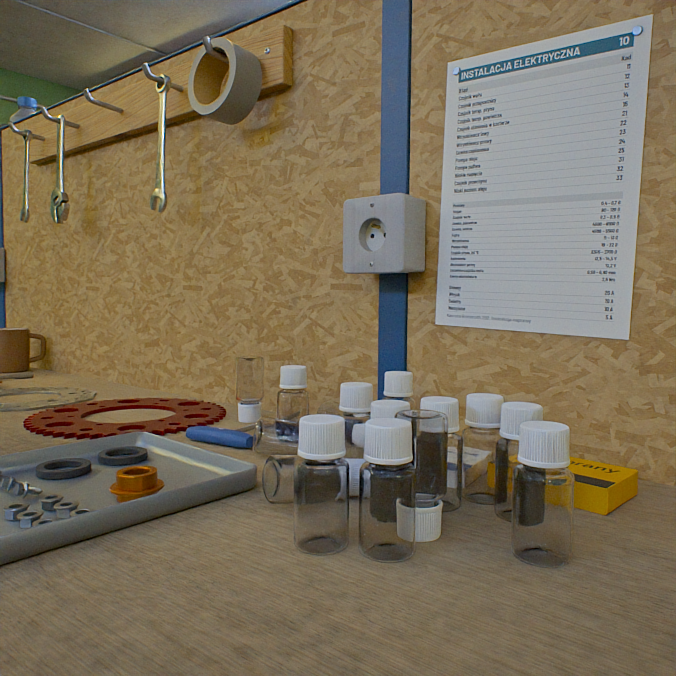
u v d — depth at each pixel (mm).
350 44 763
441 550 396
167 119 990
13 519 433
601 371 582
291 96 832
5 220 1462
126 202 1112
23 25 3439
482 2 646
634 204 556
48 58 3917
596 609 322
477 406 483
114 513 418
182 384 1022
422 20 694
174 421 767
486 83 645
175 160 1010
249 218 897
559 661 276
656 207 545
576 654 281
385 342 741
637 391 562
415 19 700
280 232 857
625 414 569
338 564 374
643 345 557
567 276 598
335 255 792
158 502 444
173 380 1039
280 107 847
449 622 308
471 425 487
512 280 635
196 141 972
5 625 302
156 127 1036
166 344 1048
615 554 392
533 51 611
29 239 1381
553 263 606
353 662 274
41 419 773
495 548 400
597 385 585
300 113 823
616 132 563
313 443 384
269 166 866
